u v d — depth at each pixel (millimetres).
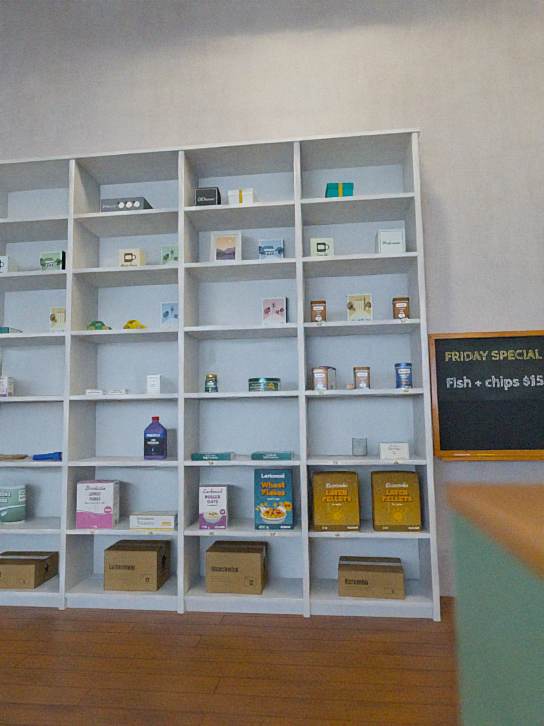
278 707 1590
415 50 2818
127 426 2791
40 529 2479
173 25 3007
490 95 2744
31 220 2643
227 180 2859
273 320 2688
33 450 2841
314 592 2387
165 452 2529
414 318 2503
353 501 2337
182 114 2945
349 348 2689
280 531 2353
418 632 2114
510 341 2596
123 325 2849
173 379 2786
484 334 2603
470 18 2798
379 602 2263
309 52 2890
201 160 2678
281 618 2281
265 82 2904
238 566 2394
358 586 2316
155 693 1681
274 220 2694
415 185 2419
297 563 2615
